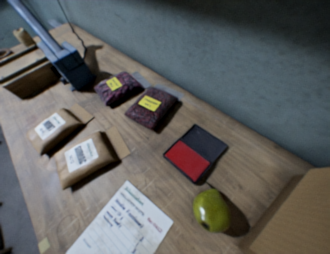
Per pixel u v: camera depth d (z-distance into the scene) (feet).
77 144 0.980
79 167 0.895
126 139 1.080
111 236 0.767
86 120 1.219
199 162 0.875
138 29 1.207
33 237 3.377
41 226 0.843
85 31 2.166
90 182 0.943
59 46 1.234
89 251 0.745
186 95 1.234
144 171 0.935
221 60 0.827
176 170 0.912
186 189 0.847
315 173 0.641
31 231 3.449
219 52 0.804
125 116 1.198
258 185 0.811
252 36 0.637
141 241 0.739
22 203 3.829
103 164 0.921
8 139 1.231
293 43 0.552
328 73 0.536
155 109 1.052
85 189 0.923
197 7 0.729
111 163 0.994
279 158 0.871
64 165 0.919
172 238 0.735
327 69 0.531
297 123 0.745
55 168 1.029
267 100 0.783
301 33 0.519
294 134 0.798
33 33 4.644
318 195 0.539
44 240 0.802
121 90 1.215
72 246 0.766
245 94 0.860
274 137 0.912
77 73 1.284
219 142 0.963
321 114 0.640
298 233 0.477
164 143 1.022
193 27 0.820
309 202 0.542
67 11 2.219
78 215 0.848
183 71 1.138
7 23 4.131
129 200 0.848
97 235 0.777
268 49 0.625
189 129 1.031
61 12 2.480
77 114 1.270
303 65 0.574
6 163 4.560
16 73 1.348
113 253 0.728
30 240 3.353
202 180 0.837
